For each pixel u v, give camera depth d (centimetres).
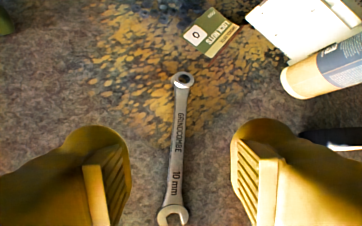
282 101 23.5
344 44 17.6
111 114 17.7
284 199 6.4
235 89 22.1
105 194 6.7
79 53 18.5
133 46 20.2
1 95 15.6
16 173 6.2
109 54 19.3
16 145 15.0
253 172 7.0
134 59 19.9
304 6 19.4
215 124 20.2
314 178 5.3
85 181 6.6
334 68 18.5
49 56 17.6
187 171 18.1
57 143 15.9
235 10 25.8
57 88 17.1
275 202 6.7
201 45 22.0
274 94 23.5
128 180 9.8
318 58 20.0
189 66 21.3
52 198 5.2
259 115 22.0
